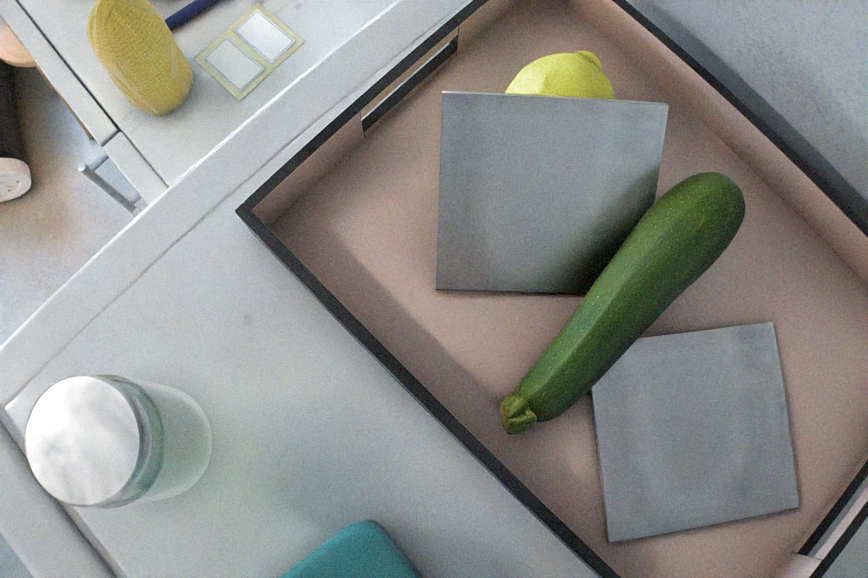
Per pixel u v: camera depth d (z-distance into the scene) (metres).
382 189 0.485
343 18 0.834
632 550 0.437
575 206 0.439
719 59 0.545
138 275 0.478
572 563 0.443
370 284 0.471
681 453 0.444
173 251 0.482
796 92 0.499
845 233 0.457
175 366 0.465
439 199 0.438
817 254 0.481
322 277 0.472
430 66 0.497
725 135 0.489
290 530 0.444
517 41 0.511
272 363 0.467
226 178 0.494
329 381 0.465
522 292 0.467
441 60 0.498
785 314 0.471
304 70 0.818
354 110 0.452
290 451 0.455
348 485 0.451
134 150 0.796
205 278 0.478
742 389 0.454
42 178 2.012
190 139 0.798
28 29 0.831
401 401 0.463
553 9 0.518
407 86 0.493
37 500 0.448
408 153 0.491
